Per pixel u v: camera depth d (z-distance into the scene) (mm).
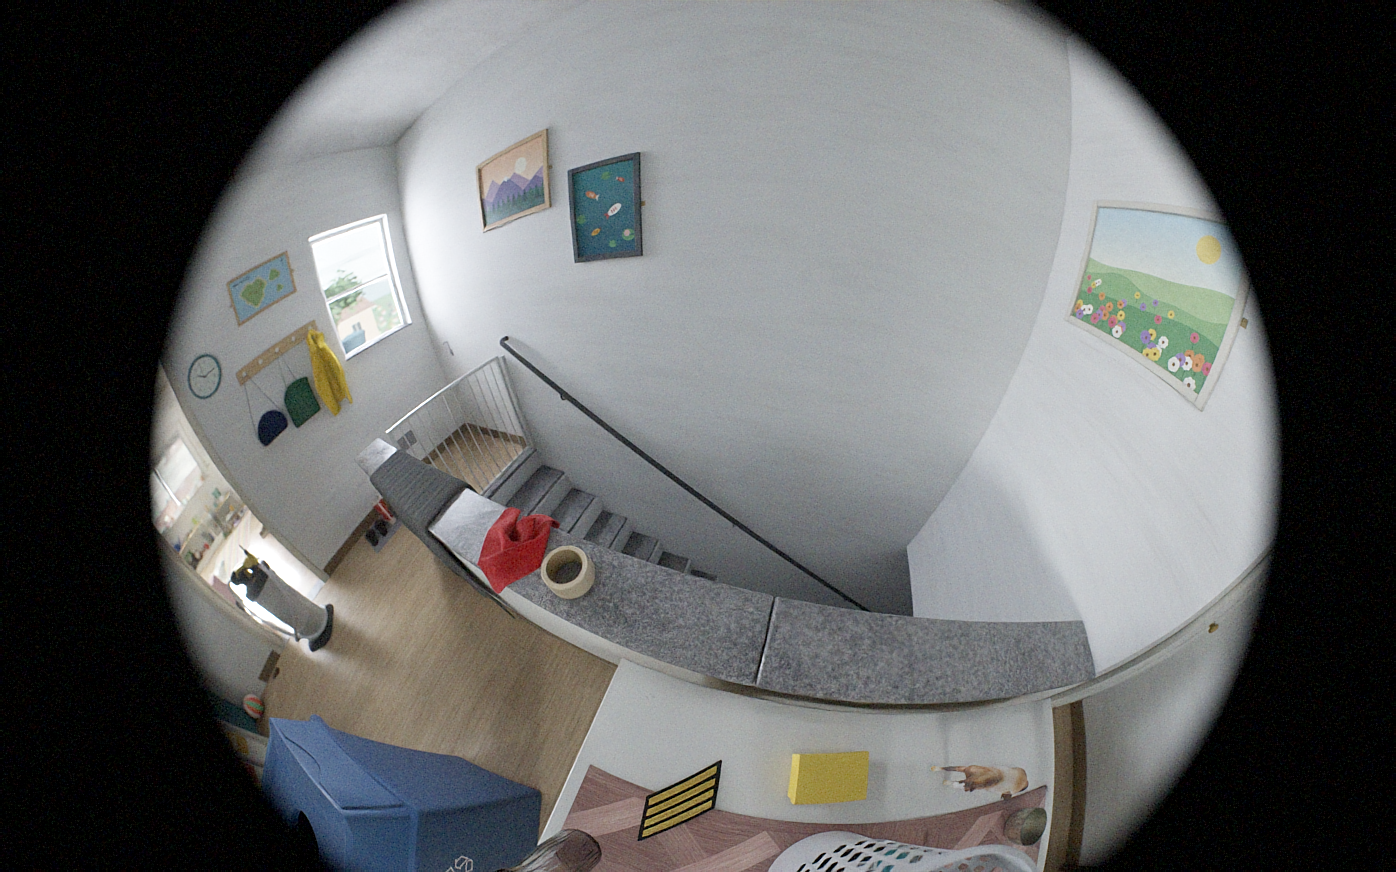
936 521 1358
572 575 519
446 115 462
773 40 310
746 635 451
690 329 1185
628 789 272
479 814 251
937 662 374
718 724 374
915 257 739
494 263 1134
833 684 376
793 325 1058
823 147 585
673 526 2171
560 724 784
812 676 390
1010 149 309
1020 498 742
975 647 377
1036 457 683
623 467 1894
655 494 1979
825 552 1890
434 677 772
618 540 2164
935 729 314
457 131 560
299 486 718
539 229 983
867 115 453
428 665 804
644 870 157
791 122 547
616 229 943
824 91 430
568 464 2069
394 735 467
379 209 717
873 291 876
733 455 1570
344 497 1094
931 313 843
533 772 600
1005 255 580
